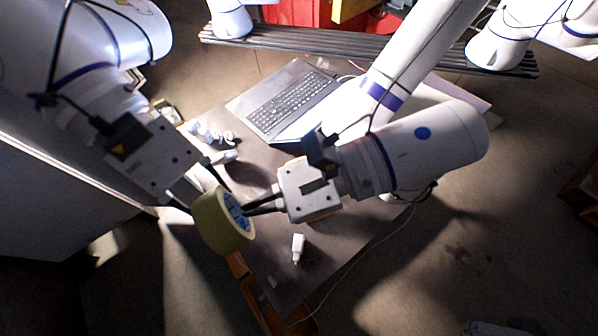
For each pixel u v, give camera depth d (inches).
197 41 106.93
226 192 15.45
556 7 26.14
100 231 52.33
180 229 60.51
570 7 23.69
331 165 10.60
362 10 76.02
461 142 11.38
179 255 58.04
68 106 9.63
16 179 34.71
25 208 38.47
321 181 13.53
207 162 13.88
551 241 54.13
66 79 9.37
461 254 53.98
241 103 35.58
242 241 13.80
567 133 68.94
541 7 26.99
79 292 55.07
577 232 54.75
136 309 52.49
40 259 47.35
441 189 62.50
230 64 96.45
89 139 10.49
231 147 32.41
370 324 48.32
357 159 12.22
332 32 42.79
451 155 11.59
